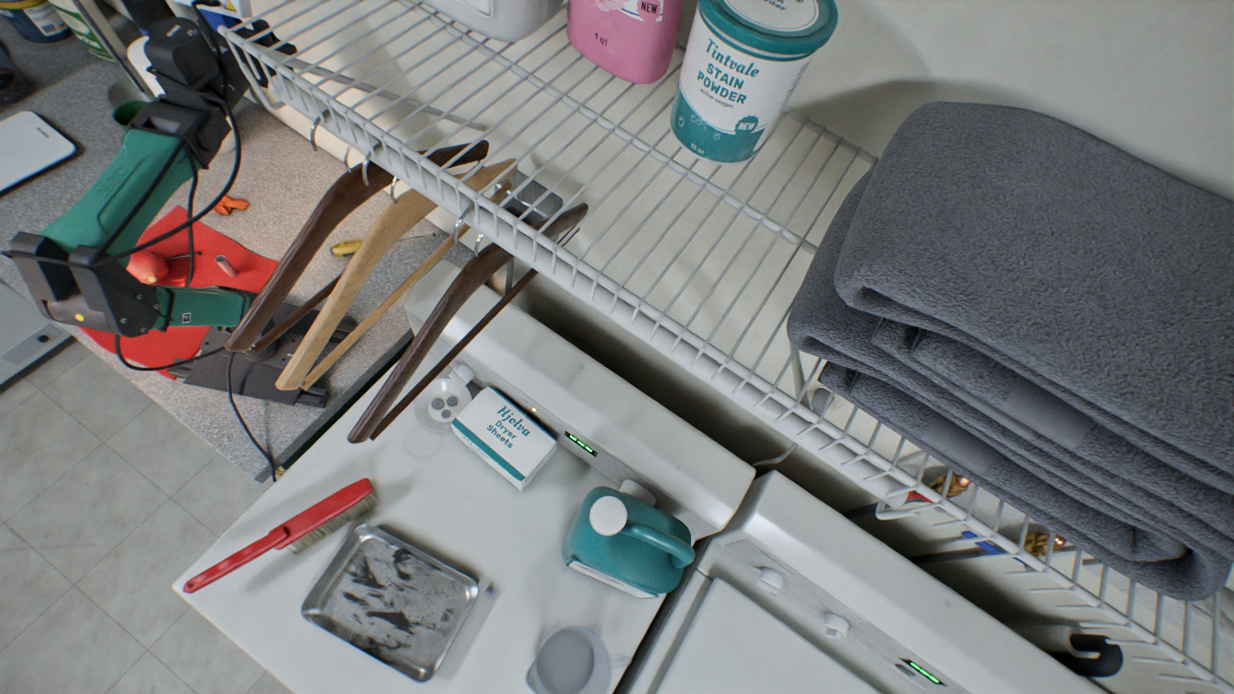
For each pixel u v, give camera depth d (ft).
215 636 5.110
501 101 2.633
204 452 5.812
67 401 5.820
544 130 2.610
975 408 1.136
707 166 2.210
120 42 4.199
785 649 2.998
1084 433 1.014
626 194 2.614
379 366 3.580
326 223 1.979
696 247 2.608
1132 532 1.181
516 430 3.131
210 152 2.383
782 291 2.496
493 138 2.886
